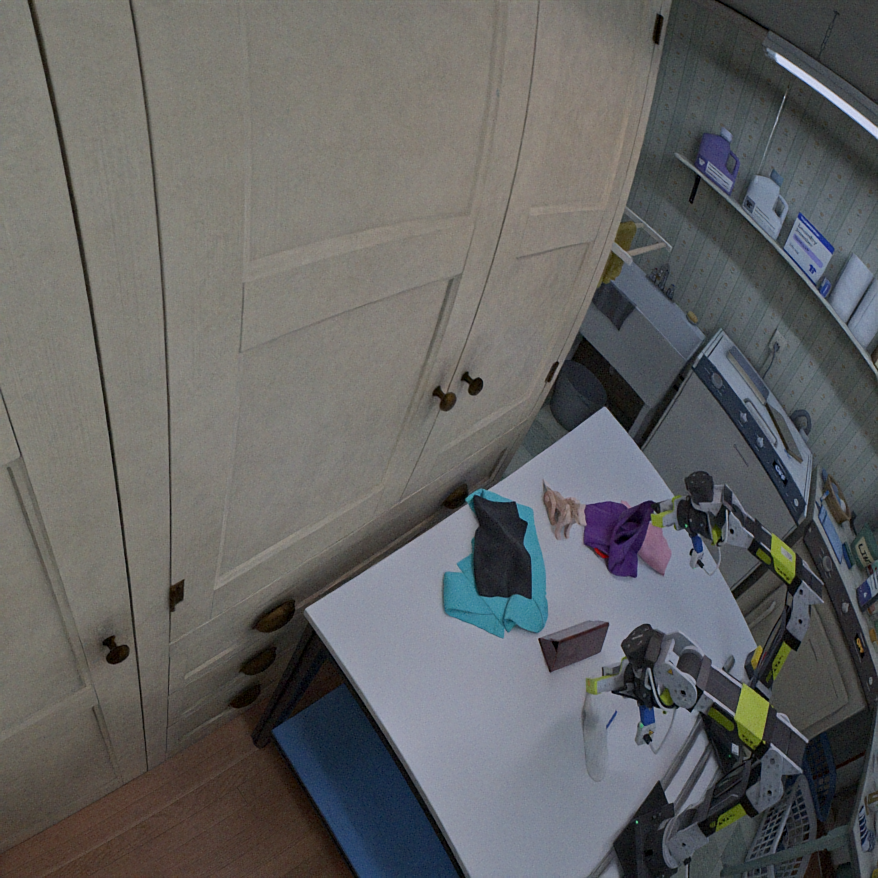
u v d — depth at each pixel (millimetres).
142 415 505
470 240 465
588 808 766
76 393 449
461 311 581
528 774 819
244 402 572
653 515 709
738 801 408
